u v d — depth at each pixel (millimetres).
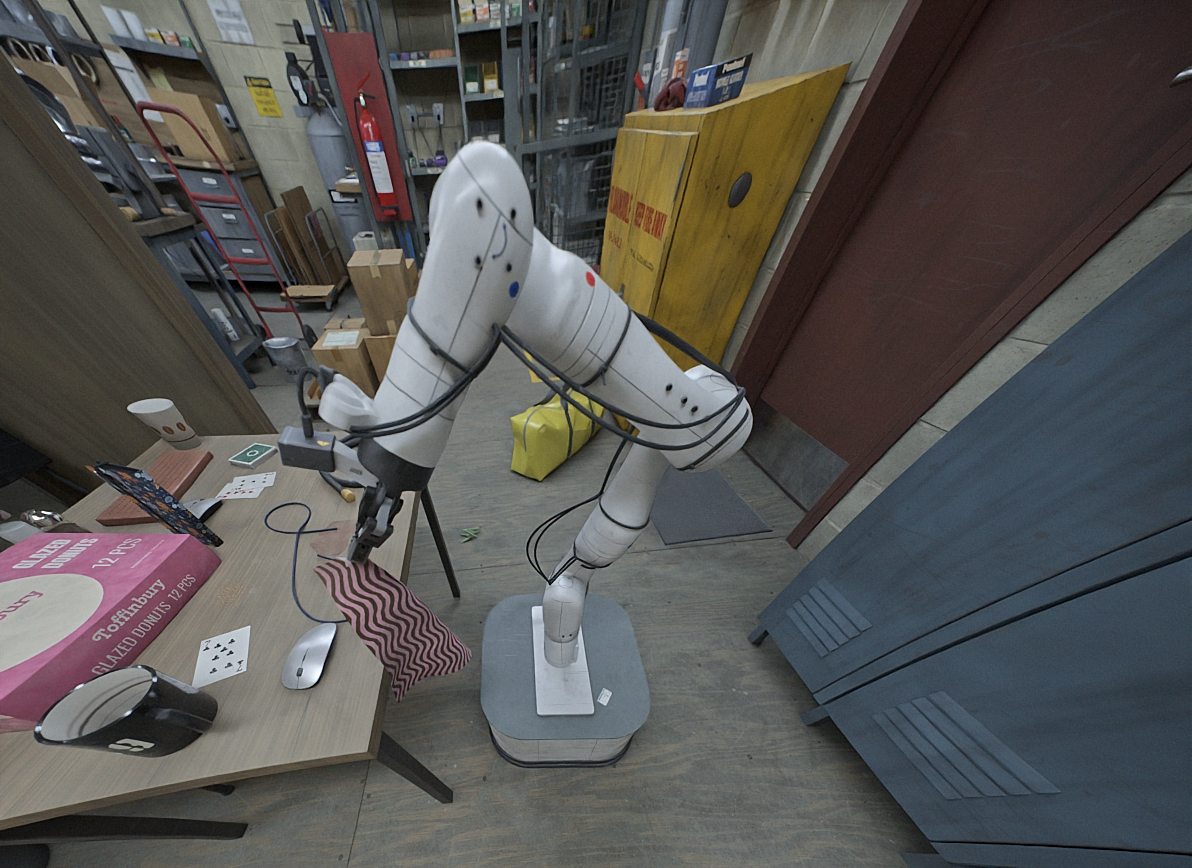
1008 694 701
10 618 535
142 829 825
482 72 4476
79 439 1225
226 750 464
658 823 998
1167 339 571
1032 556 656
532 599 1147
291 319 4395
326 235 5196
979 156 1266
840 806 1018
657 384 357
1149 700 599
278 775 1143
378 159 3045
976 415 701
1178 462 564
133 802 1143
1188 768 590
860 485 1338
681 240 1627
